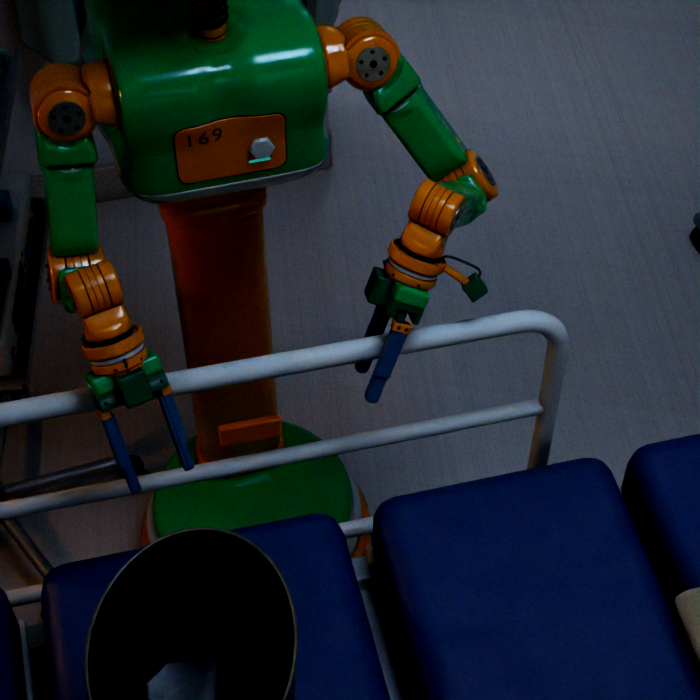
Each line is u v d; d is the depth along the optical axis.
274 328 2.828
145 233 2.982
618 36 3.568
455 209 1.510
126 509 2.516
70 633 1.594
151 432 2.634
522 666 1.608
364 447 1.737
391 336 1.550
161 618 1.408
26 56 2.702
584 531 1.737
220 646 1.473
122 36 1.510
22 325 1.959
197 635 1.455
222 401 2.205
